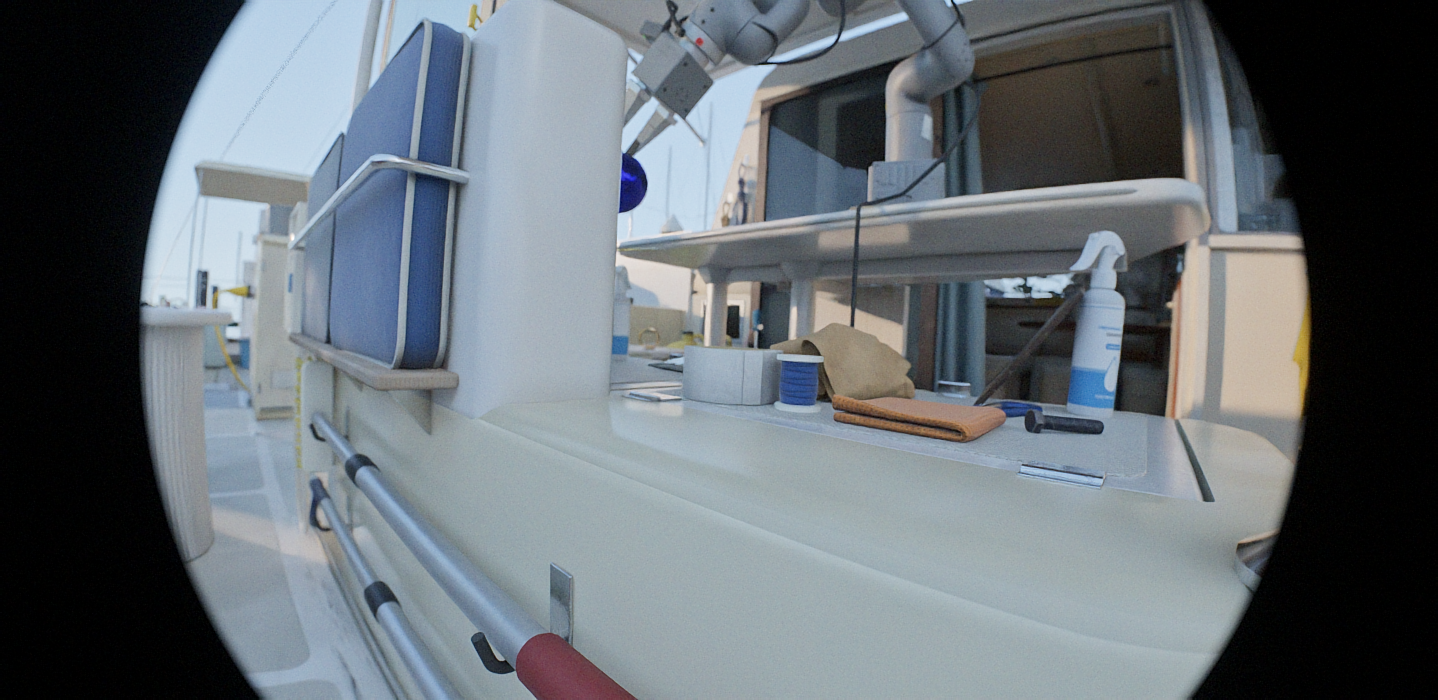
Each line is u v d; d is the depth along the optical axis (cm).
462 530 42.3
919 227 76.0
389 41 86.7
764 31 70.3
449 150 42.6
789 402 44.3
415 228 41.0
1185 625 11.6
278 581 83.6
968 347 246.7
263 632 67.1
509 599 30.4
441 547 36.4
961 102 260.3
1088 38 204.0
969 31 220.0
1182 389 171.8
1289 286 143.8
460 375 42.7
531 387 41.4
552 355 42.7
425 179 41.2
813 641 18.7
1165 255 393.1
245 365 385.8
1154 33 202.2
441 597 46.5
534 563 33.3
